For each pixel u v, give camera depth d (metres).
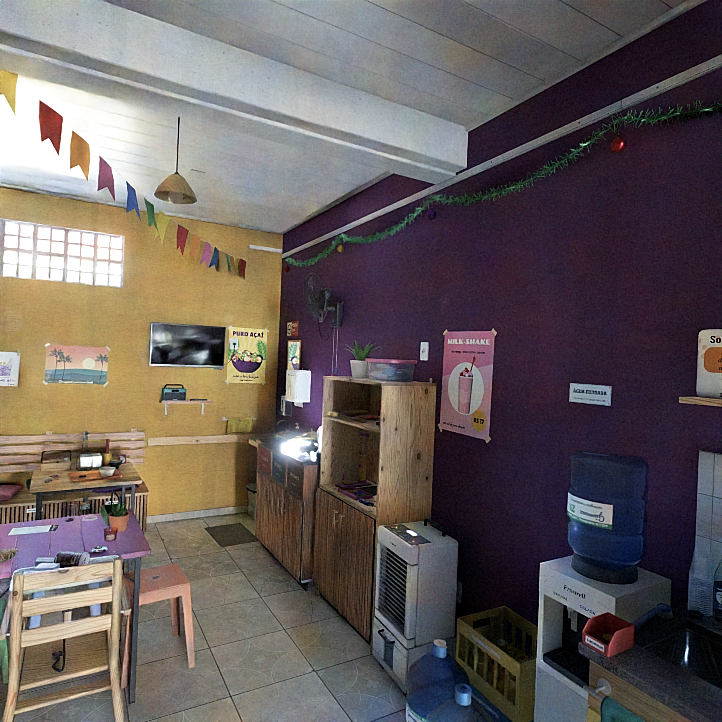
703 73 1.810
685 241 1.855
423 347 3.222
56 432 4.540
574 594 1.772
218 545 4.441
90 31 1.964
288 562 3.792
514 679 2.188
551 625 1.912
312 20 2.056
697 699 1.238
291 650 2.900
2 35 1.853
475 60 2.283
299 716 2.371
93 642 1.950
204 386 5.182
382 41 2.174
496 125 2.732
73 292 4.584
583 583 1.744
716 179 1.772
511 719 2.048
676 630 1.604
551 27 2.039
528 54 2.222
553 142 2.395
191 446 5.129
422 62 2.317
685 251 1.854
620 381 2.056
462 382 2.895
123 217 4.777
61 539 2.488
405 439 2.990
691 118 1.852
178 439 5.051
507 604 2.540
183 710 2.382
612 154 2.125
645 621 1.574
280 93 2.354
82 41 1.951
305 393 4.741
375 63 2.336
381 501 2.914
